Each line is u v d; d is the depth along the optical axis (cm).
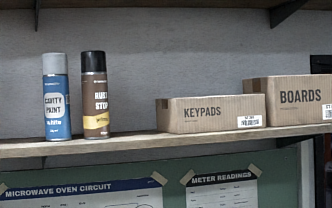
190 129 109.7
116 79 128.4
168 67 132.4
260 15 140.5
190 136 104.5
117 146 100.0
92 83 105.2
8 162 120.3
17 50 121.1
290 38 143.3
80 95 125.7
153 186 129.3
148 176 129.0
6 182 118.5
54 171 122.0
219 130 111.8
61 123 105.3
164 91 132.1
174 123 110.2
